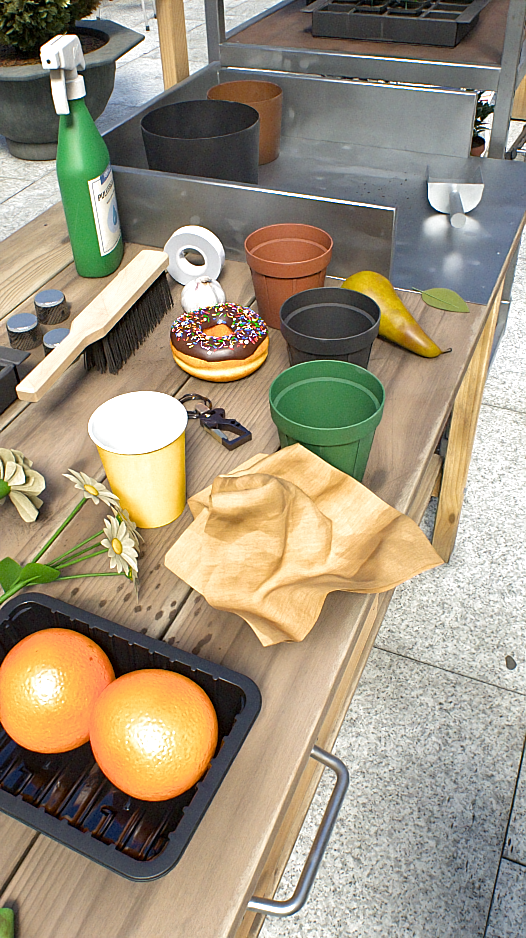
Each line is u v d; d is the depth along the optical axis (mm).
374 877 1255
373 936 1190
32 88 3286
